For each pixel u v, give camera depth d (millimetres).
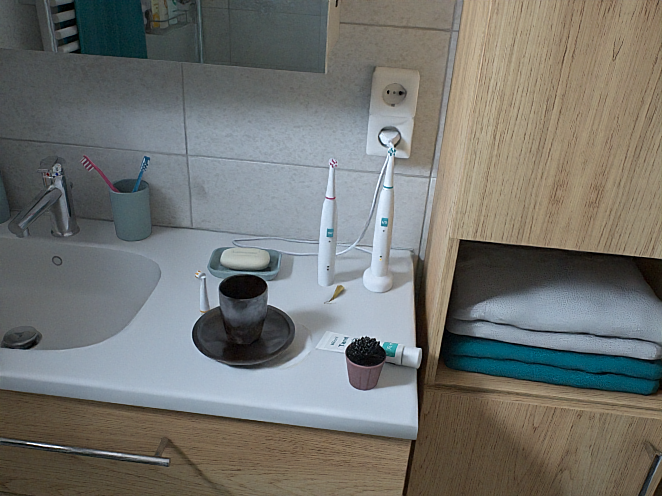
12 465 886
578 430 920
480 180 744
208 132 1075
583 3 636
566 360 912
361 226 1131
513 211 759
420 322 1094
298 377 807
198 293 973
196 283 999
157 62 1025
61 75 1055
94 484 886
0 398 820
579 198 741
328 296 985
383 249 980
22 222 977
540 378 933
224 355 821
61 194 1077
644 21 638
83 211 1185
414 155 1052
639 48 651
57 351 828
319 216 1131
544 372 929
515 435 940
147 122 1079
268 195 1122
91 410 811
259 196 1125
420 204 1096
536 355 917
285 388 786
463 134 761
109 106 1073
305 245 1136
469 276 969
